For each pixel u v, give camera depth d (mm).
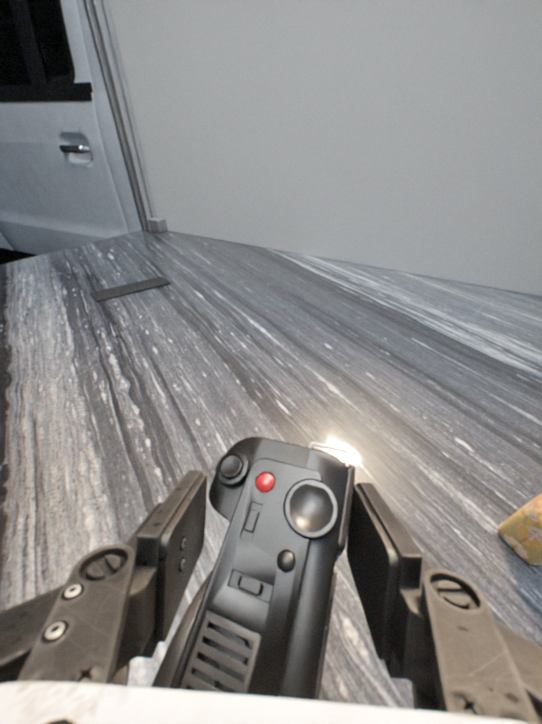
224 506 98
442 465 255
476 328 458
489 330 455
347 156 586
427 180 550
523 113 451
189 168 757
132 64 675
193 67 621
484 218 543
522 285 575
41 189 1331
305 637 73
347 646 161
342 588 182
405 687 149
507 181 501
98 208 1271
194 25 578
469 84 459
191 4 562
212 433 276
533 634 167
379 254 664
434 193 556
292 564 79
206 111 659
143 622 62
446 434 284
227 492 101
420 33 452
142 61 661
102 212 1276
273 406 307
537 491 238
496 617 173
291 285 578
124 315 458
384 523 78
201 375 345
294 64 542
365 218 635
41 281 556
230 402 310
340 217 657
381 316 482
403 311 499
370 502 89
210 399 313
